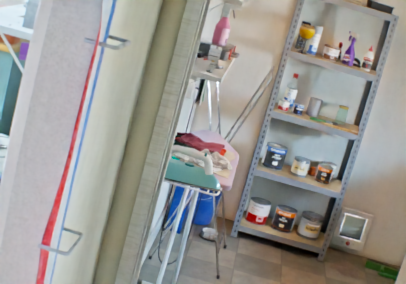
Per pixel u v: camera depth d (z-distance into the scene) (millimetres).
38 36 1764
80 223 2201
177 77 2623
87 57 1764
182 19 2582
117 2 1848
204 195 5491
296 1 5490
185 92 2688
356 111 5602
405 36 5461
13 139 1819
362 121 5249
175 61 2612
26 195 1844
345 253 5780
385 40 5482
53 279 2015
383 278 5458
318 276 5189
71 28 1754
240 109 5682
